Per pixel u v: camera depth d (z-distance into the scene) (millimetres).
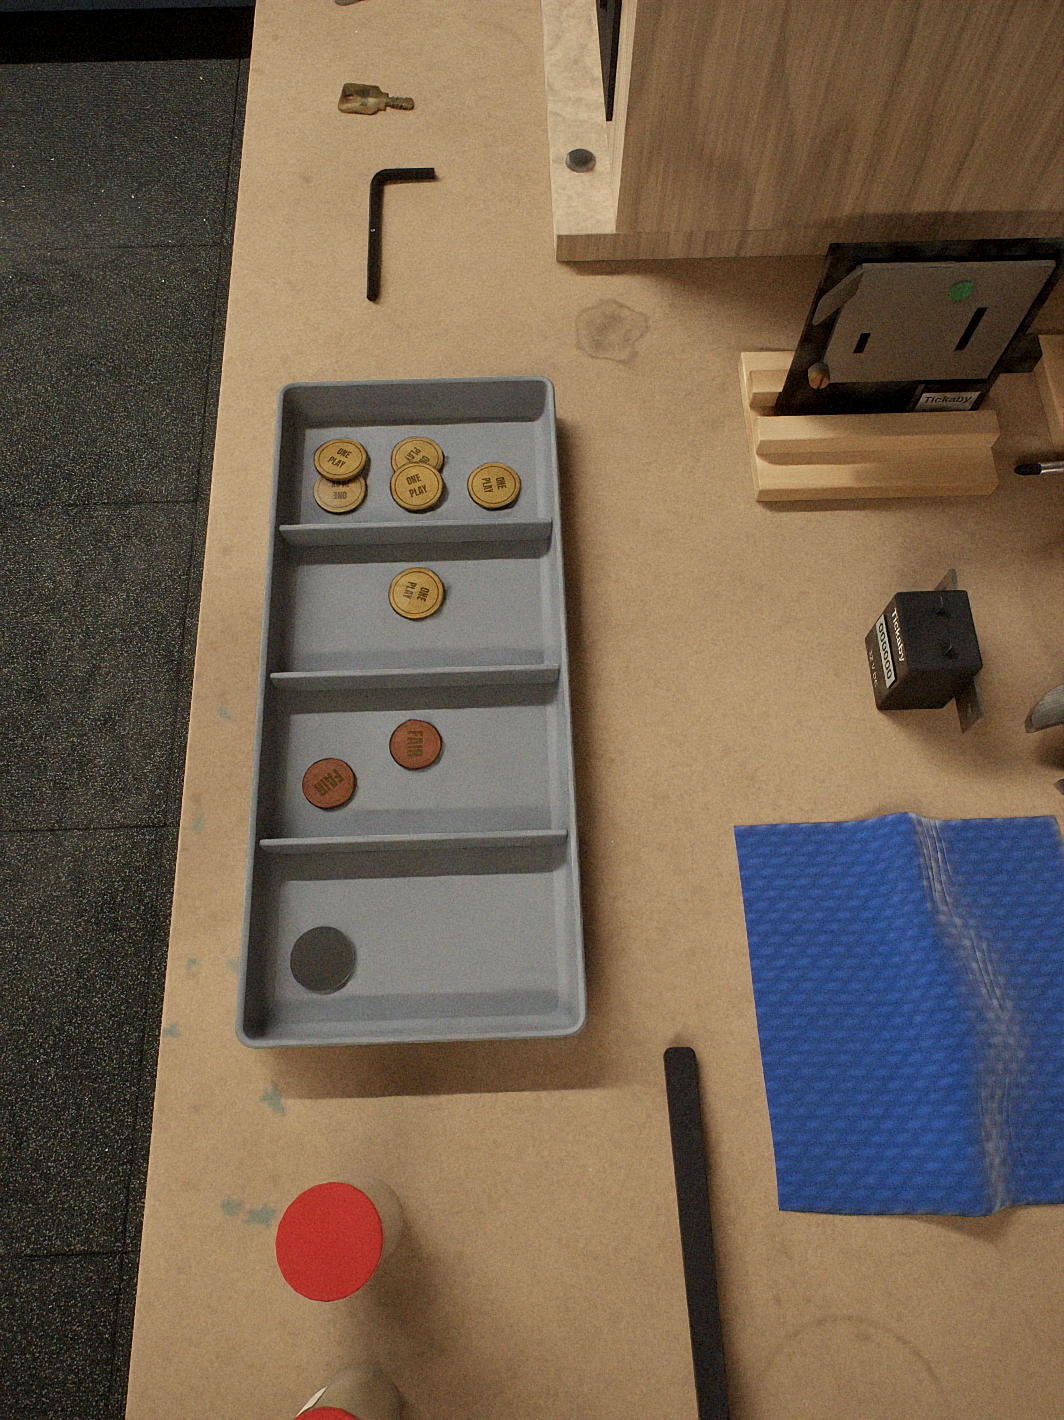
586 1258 372
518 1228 375
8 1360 1136
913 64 446
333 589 466
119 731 1406
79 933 1306
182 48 1895
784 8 421
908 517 485
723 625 464
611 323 527
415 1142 386
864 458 485
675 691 452
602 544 479
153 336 1653
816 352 452
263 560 476
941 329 433
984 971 400
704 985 407
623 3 461
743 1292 368
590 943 412
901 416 480
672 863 424
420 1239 374
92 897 1323
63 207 1753
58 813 1364
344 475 483
